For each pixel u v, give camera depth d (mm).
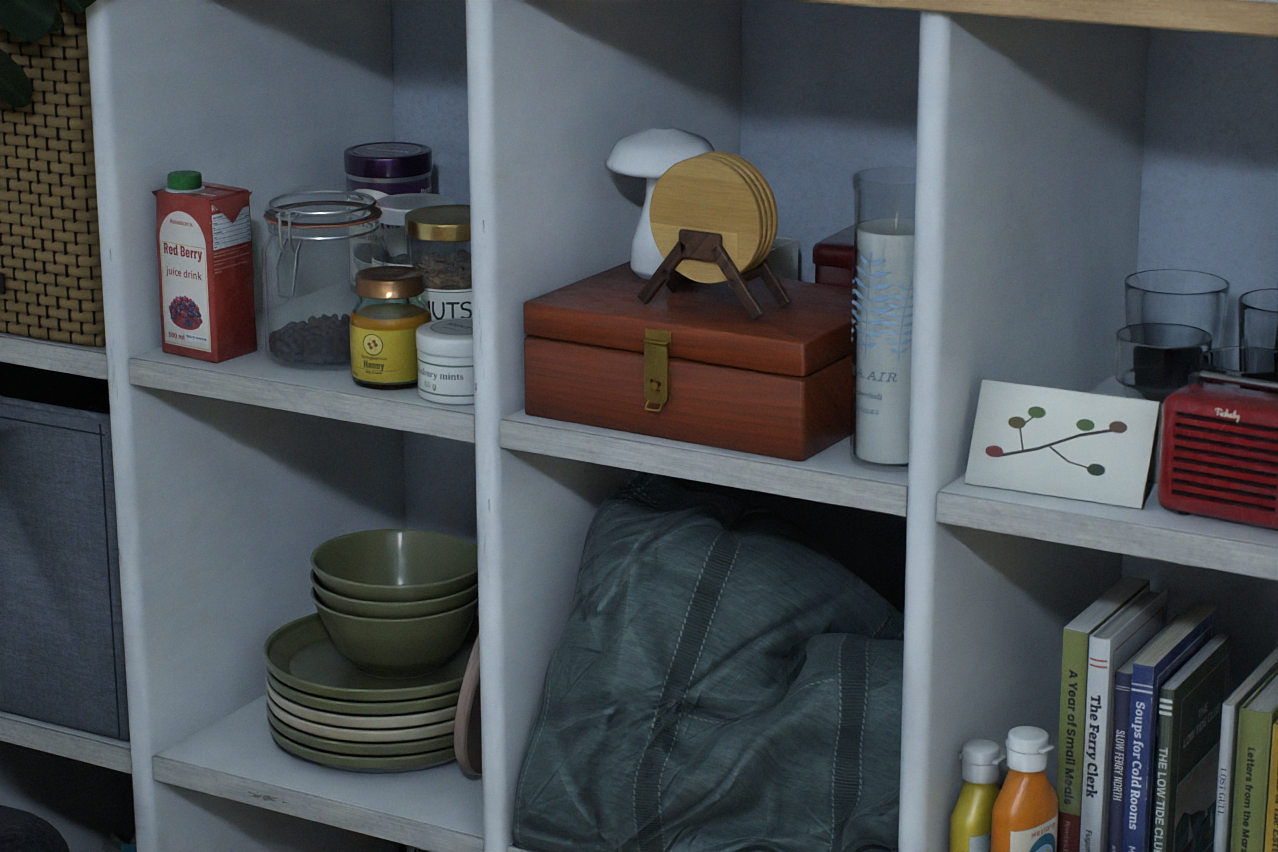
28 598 2419
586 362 2074
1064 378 2123
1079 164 2085
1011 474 1936
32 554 2403
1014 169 1973
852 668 2110
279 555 2502
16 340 2336
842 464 1995
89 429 2333
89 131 2257
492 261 2068
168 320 2279
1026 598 2120
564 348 2081
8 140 2290
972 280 1935
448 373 2133
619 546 2169
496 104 2039
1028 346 2047
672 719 2135
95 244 2286
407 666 2349
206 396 2246
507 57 2043
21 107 2225
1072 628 2015
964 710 2040
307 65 2434
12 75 2210
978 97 1898
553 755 2166
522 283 2107
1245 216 2177
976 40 1880
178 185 2241
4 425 2380
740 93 2372
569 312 2071
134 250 2266
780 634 2148
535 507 2172
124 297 2264
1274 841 1972
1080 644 2014
